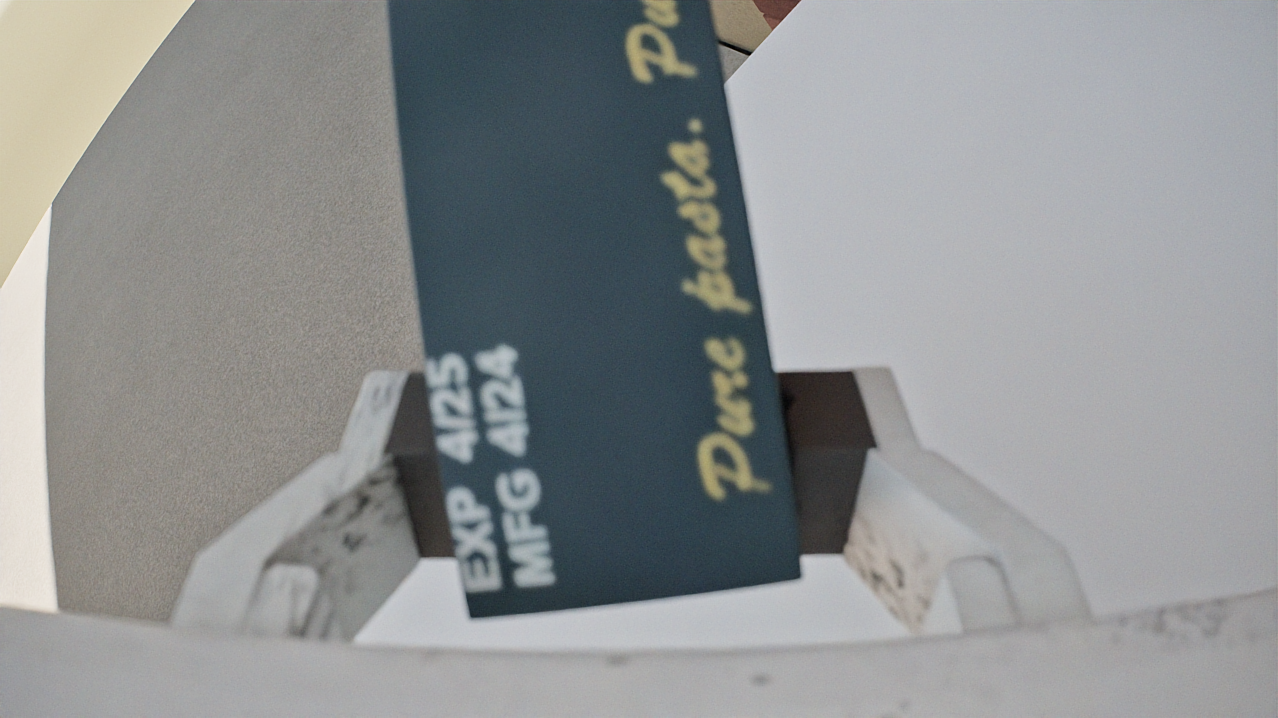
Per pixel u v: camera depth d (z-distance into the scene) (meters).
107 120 5.166
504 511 0.087
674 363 0.085
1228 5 0.399
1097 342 0.379
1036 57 0.463
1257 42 0.381
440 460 0.088
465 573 0.087
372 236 2.197
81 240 4.143
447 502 0.088
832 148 0.521
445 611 0.533
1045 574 0.076
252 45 3.685
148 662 0.059
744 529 0.084
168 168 3.615
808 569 0.415
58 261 4.319
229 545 0.079
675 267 0.085
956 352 0.420
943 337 0.428
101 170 4.564
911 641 0.063
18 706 0.053
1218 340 0.343
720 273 0.085
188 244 2.998
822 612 0.402
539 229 0.087
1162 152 0.394
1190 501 0.324
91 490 2.666
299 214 2.514
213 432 2.267
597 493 0.086
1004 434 0.388
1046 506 0.363
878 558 0.096
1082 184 0.416
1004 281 0.421
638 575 0.085
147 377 2.721
